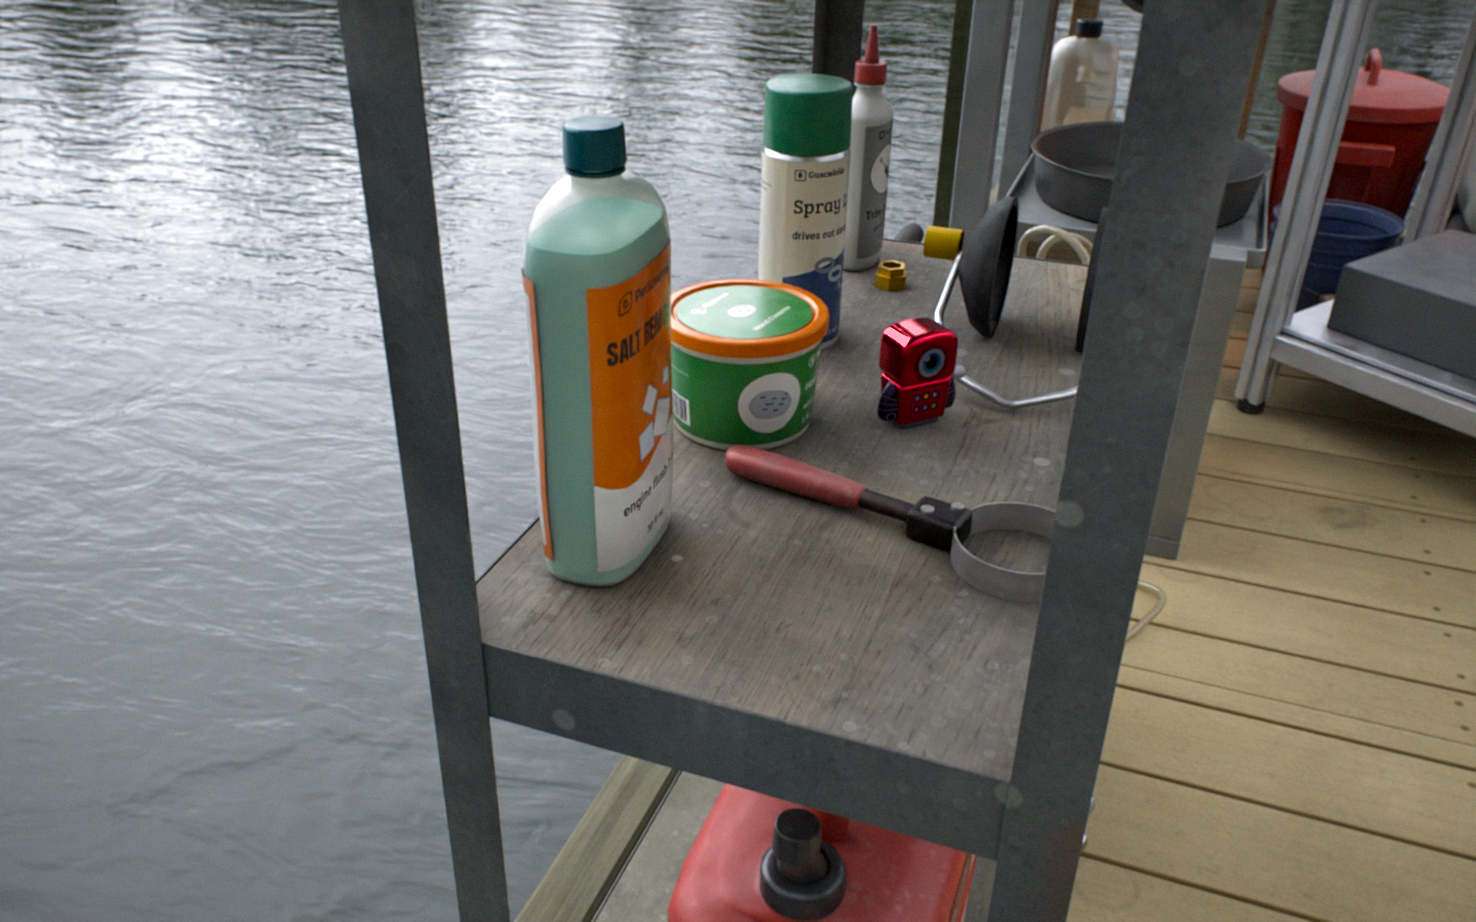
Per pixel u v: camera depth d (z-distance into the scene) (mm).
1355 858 1197
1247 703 1389
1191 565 1623
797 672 646
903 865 816
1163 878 1179
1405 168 2307
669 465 735
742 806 863
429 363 585
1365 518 1727
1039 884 597
